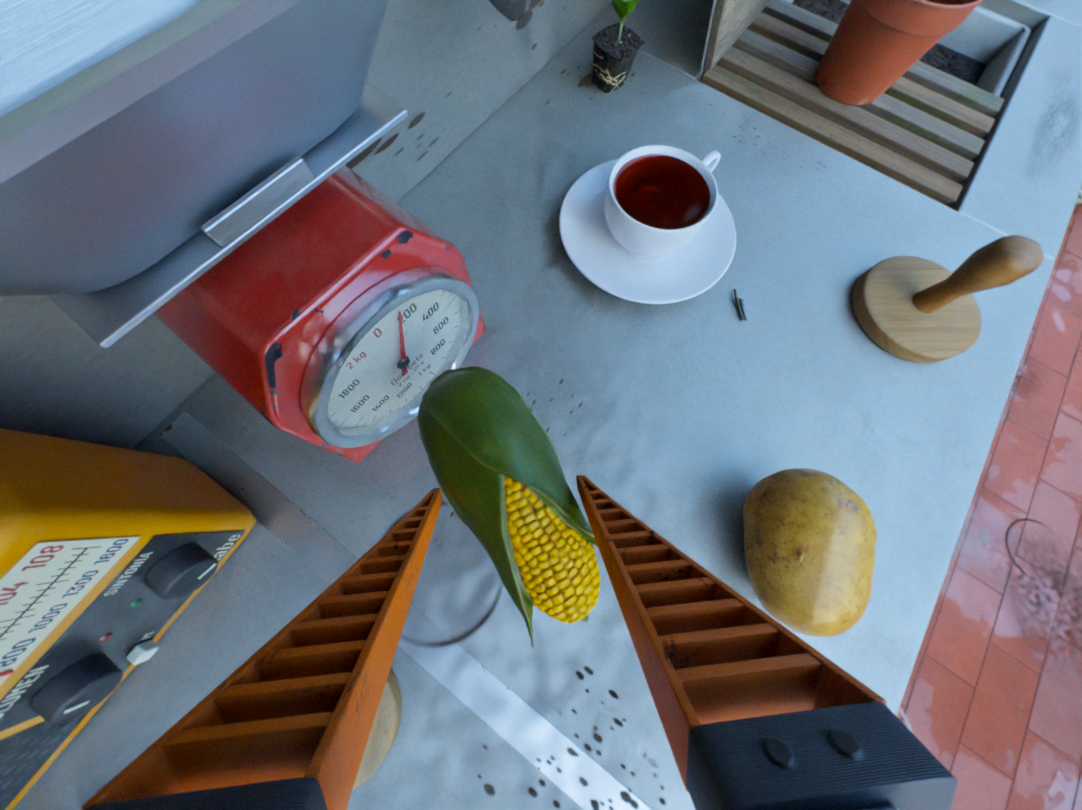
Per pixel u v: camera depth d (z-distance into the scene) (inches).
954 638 41.62
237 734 2.90
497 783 9.11
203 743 2.89
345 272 6.22
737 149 15.43
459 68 12.84
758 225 14.32
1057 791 37.82
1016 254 10.09
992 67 19.80
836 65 15.75
